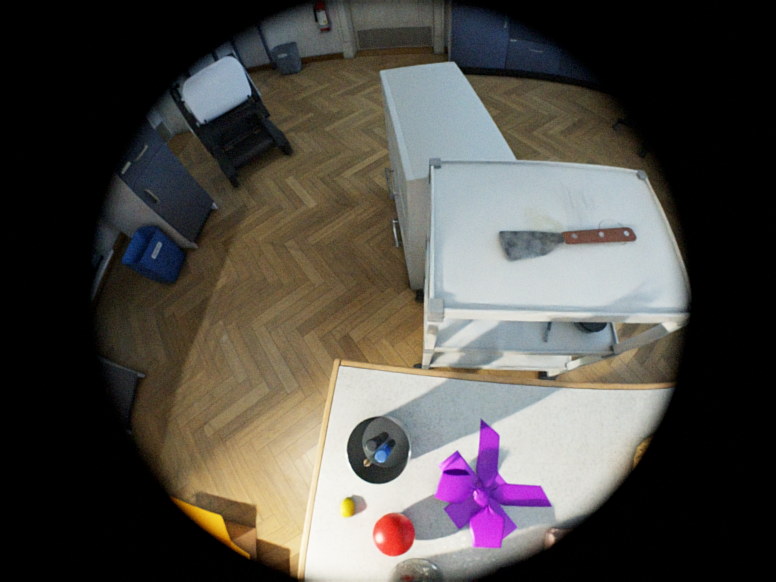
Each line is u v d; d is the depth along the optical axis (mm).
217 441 1201
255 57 2848
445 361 1011
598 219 532
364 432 405
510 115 2049
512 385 414
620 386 390
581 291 468
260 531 1011
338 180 1882
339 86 2516
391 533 304
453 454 380
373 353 1322
